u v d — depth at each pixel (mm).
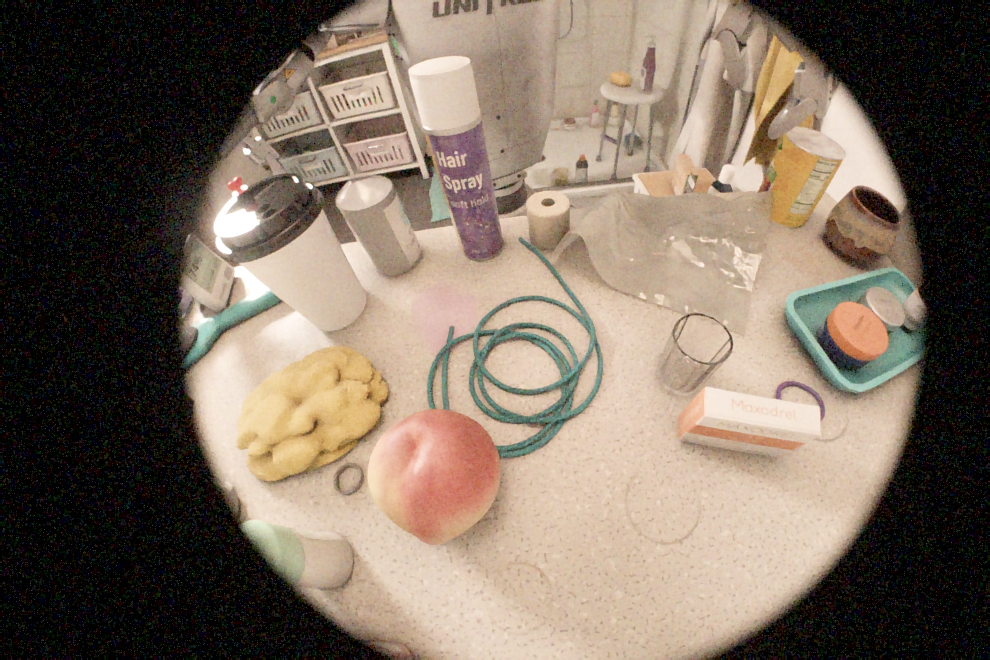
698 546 205
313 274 257
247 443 227
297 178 236
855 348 248
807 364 282
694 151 1229
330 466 240
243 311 318
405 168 1937
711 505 220
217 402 270
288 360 297
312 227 239
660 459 241
